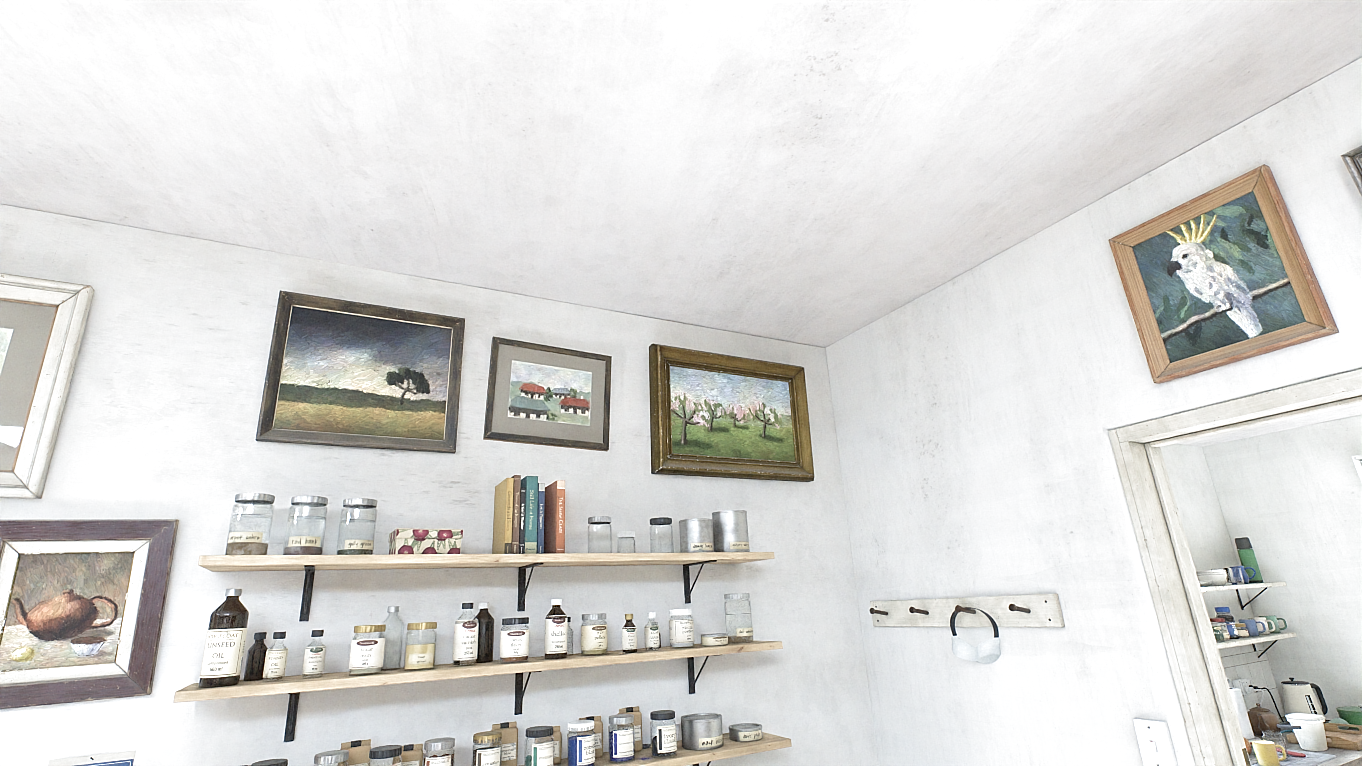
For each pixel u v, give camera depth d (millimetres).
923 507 2306
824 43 1299
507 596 1936
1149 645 1628
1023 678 1911
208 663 1420
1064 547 1847
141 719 1479
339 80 1329
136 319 1712
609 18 1219
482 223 1842
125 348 1681
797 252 2080
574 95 1398
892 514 2430
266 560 1500
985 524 2081
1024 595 1913
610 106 1435
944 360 2295
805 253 2089
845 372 2745
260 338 1837
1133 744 1635
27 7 1137
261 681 1508
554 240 1946
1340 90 1416
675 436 2348
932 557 2248
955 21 1263
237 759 1537
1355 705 3469
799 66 1353
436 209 1767
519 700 1856
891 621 2346
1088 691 1746
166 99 1354
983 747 1999
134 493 1599
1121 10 1254
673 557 1984
